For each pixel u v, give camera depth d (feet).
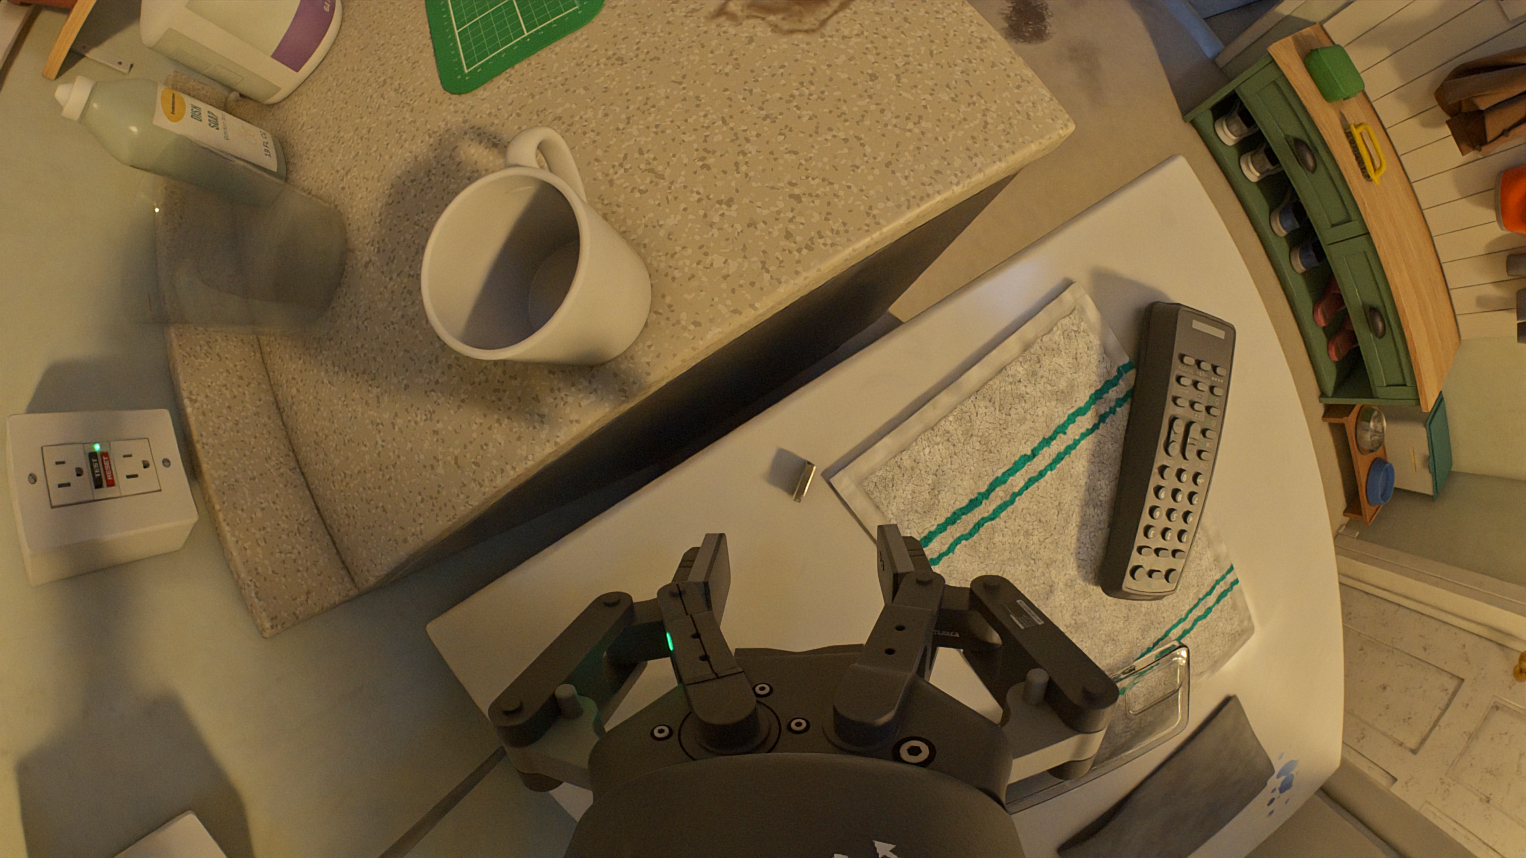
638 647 0.455
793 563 0.862
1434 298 1.889
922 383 0.837
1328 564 0.764
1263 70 2.268
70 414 0.339
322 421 0.968
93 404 0.461
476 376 0.929
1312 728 0.767
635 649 0.454
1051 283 0.813
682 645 0.367
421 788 0.826
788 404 0.856
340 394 0.961
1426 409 1.980
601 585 0.889
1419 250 1.895
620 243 0.736
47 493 0.259
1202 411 0.701
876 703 0.280
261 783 0.492
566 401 0.916
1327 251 2.647
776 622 0.868
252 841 0.390
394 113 0.933
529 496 1.307
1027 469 0.814
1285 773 0.773
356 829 0.608
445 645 0.924
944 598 0.447
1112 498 0.803
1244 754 0.768
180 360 0.700
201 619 0.570
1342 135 1.960
